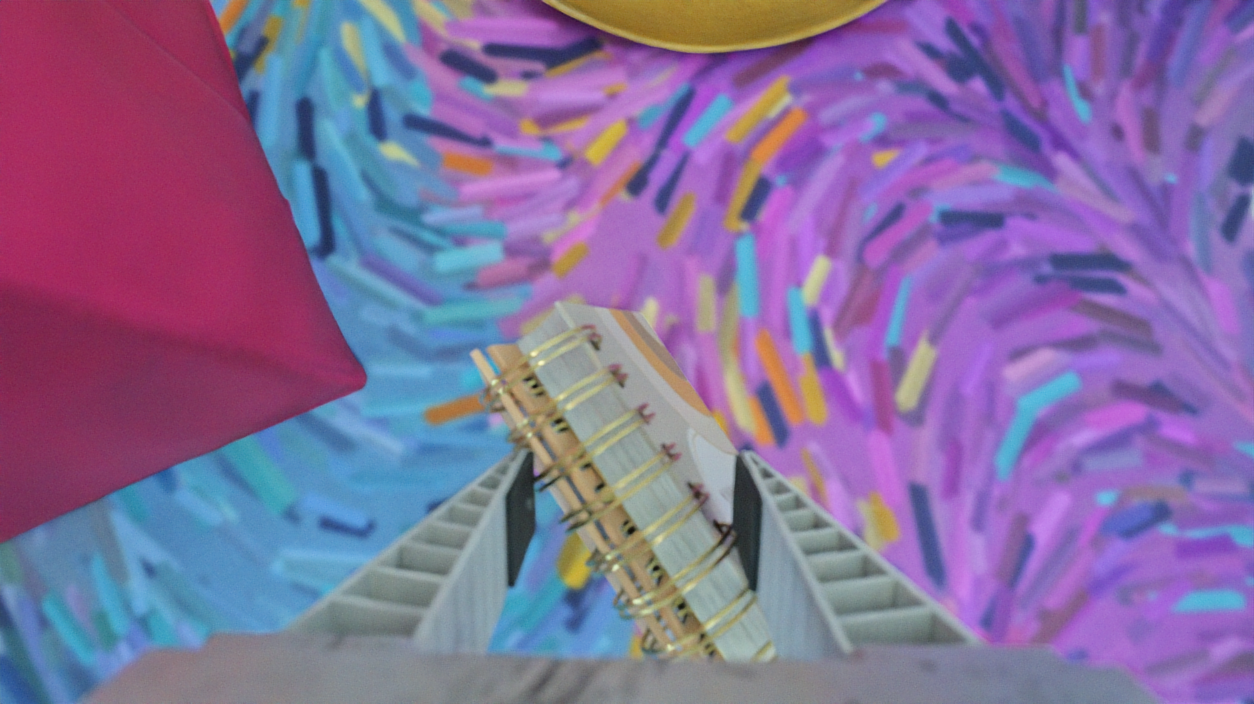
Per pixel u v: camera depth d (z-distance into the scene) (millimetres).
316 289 281
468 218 301
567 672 65
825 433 289
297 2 314
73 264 142
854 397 290
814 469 287
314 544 285
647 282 297
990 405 290
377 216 301
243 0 314
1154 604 280
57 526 286
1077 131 304
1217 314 294
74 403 168
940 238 299
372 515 286
